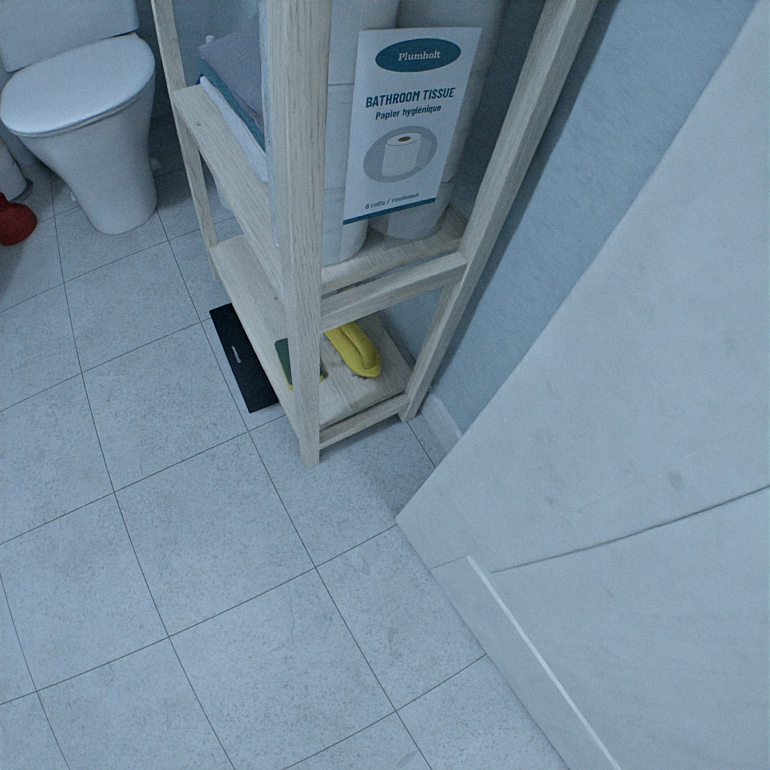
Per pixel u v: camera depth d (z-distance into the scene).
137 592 0.732
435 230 0.496
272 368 0.832
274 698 0.681
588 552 0.342
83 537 0.761
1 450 0.810
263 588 0.766
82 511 0.783
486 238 0.477
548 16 0.267
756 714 0.219
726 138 0.128
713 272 0.161
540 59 0.296
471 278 0.542
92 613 0.702
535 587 0.458
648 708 0.348
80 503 0.789
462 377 0.762
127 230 1.104
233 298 0.894
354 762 0.642
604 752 0.480
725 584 0.221
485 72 0.331
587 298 0.233
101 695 0.638
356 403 0.818
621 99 0.305
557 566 0.397
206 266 1.075
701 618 0.248
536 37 0.287
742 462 0.190
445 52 0.290
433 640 0.753
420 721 0.684
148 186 1.064
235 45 0.529
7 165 1.037
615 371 0.238
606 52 0.292
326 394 0.820
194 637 0.712
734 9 0.187
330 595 0.774
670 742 0.332
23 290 0.995
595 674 0.418
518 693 0.690
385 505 0.859
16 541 0.735
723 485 0.206
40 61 0.792
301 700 0.684
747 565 0.201
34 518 0.761
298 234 0.335
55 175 1.203
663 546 0.261
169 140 1.308
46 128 0.672
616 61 0.289
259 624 0.737
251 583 0.768
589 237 0.408
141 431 0.871
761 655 0.206
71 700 0.623
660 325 0.198
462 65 0.307
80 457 0.830
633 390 0.232
